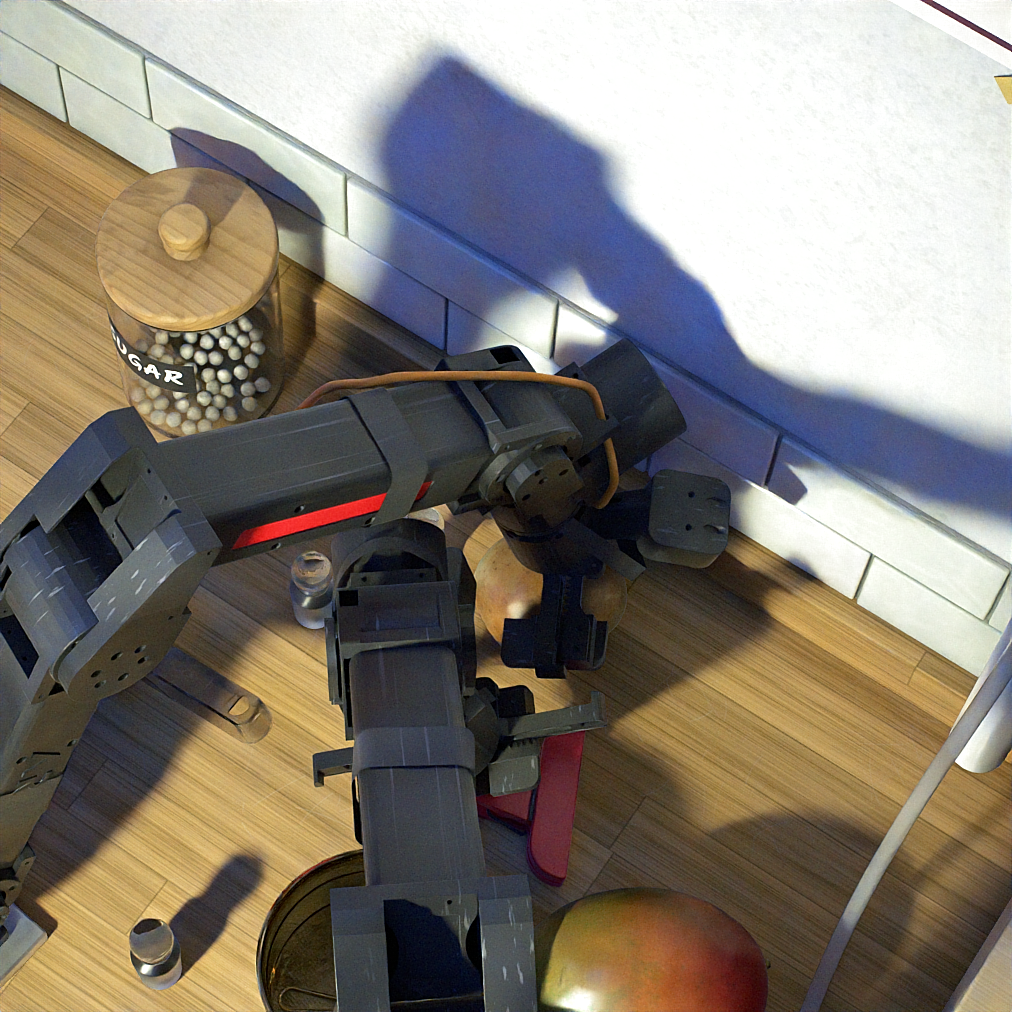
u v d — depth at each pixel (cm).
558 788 156.5
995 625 150.6
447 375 131.4
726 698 161.6
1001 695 142.0
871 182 124.9
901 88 117.7
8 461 167.1
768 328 141.2
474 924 115.7
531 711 146.6
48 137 172.3
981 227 122.4
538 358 158.6
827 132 123.8
